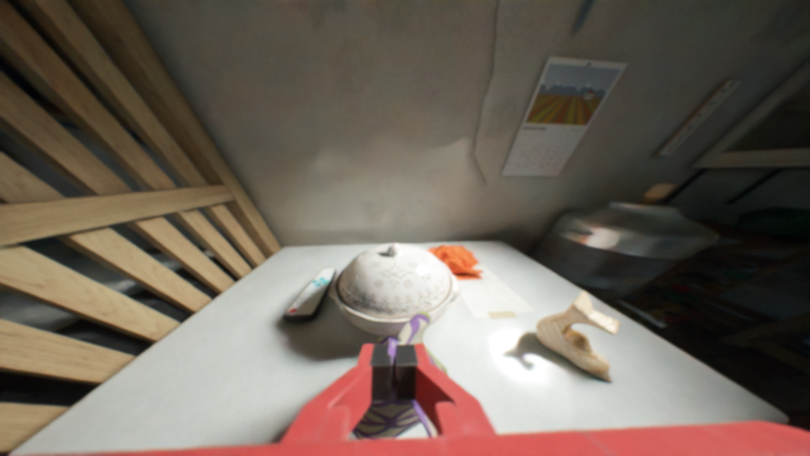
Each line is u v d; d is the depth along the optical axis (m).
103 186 0.293
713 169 0.668
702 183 0.708
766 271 0.741
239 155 0.491
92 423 0.189
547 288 0.420
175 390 0.218
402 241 0.782
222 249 0.496
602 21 0.386
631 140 0.563
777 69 0.472
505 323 0.321
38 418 0.231
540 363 0.254
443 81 0.424
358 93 0.425
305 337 0.289
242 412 0.199
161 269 0.362
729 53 0.442
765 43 0.434
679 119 0.537
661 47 0.422
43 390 0.280
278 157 0.502
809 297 0.929
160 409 0.200
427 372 0.059
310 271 0.476
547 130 0.515
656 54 0.431
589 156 0.589
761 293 1.050
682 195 0.741
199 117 0.430
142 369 0.240
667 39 0.413
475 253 0.595
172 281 0.379
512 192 0.657
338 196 0.601
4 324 0.213
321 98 0.430
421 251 0.281
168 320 0.369
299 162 0.516
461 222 0.734
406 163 0.554
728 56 0.445
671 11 0.382
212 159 0.455
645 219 0.475
